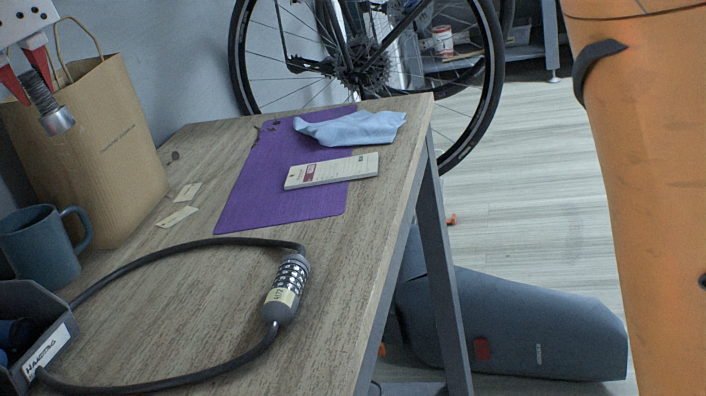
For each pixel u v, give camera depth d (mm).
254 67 1805
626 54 223
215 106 1567
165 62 1369
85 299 810
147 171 1012
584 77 253
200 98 1500
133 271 852
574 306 1562
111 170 920
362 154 1034
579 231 2325
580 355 1594
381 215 843
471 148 1590
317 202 914
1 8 587
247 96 1661
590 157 2802
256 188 1002
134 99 999
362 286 710
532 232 2384
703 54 206
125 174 951
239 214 933
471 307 1636
